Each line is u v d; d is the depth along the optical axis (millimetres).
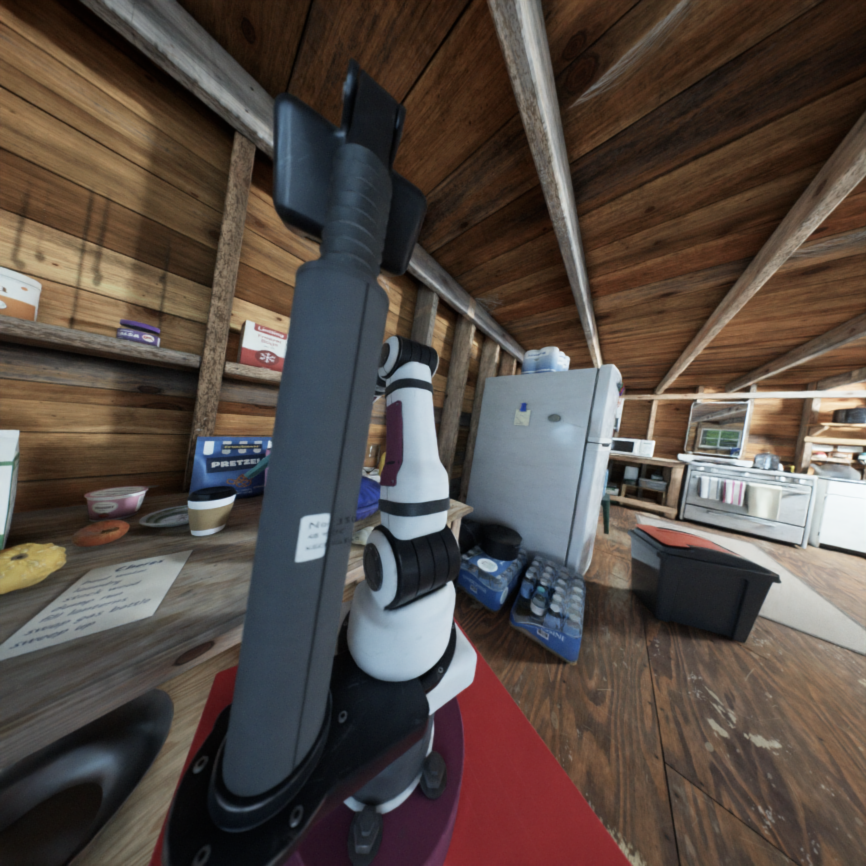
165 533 386
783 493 1996
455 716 231
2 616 222
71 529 374
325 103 576
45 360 486
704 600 974
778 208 727
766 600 1208
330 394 108
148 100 541
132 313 562
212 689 260
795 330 1417
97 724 427
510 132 601
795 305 1184
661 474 3081
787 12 405
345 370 111
